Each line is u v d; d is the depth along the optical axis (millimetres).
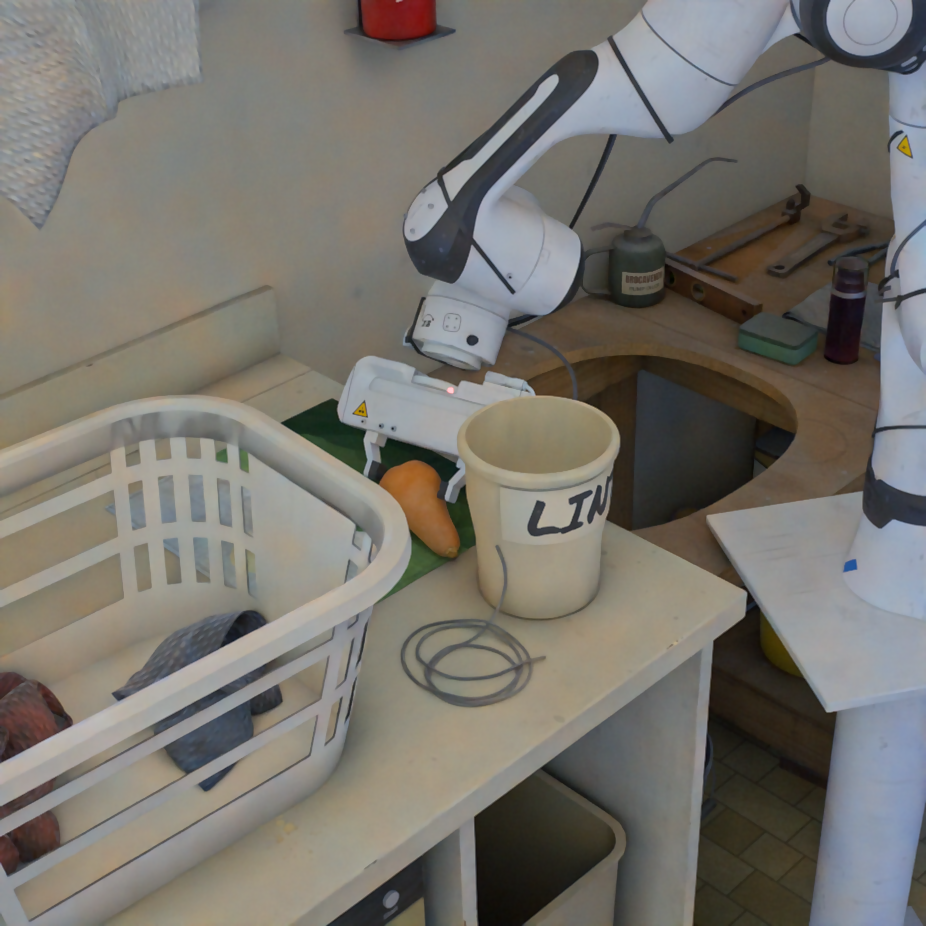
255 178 1824
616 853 1705
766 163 2582
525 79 2090
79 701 1379
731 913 2343
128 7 1127
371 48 1877
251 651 1087
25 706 1305
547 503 1378
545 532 1396
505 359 2175
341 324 2014
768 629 2480
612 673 1395
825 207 2596
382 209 1990
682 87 1353
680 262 2429
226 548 1575
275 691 1372
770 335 2145
